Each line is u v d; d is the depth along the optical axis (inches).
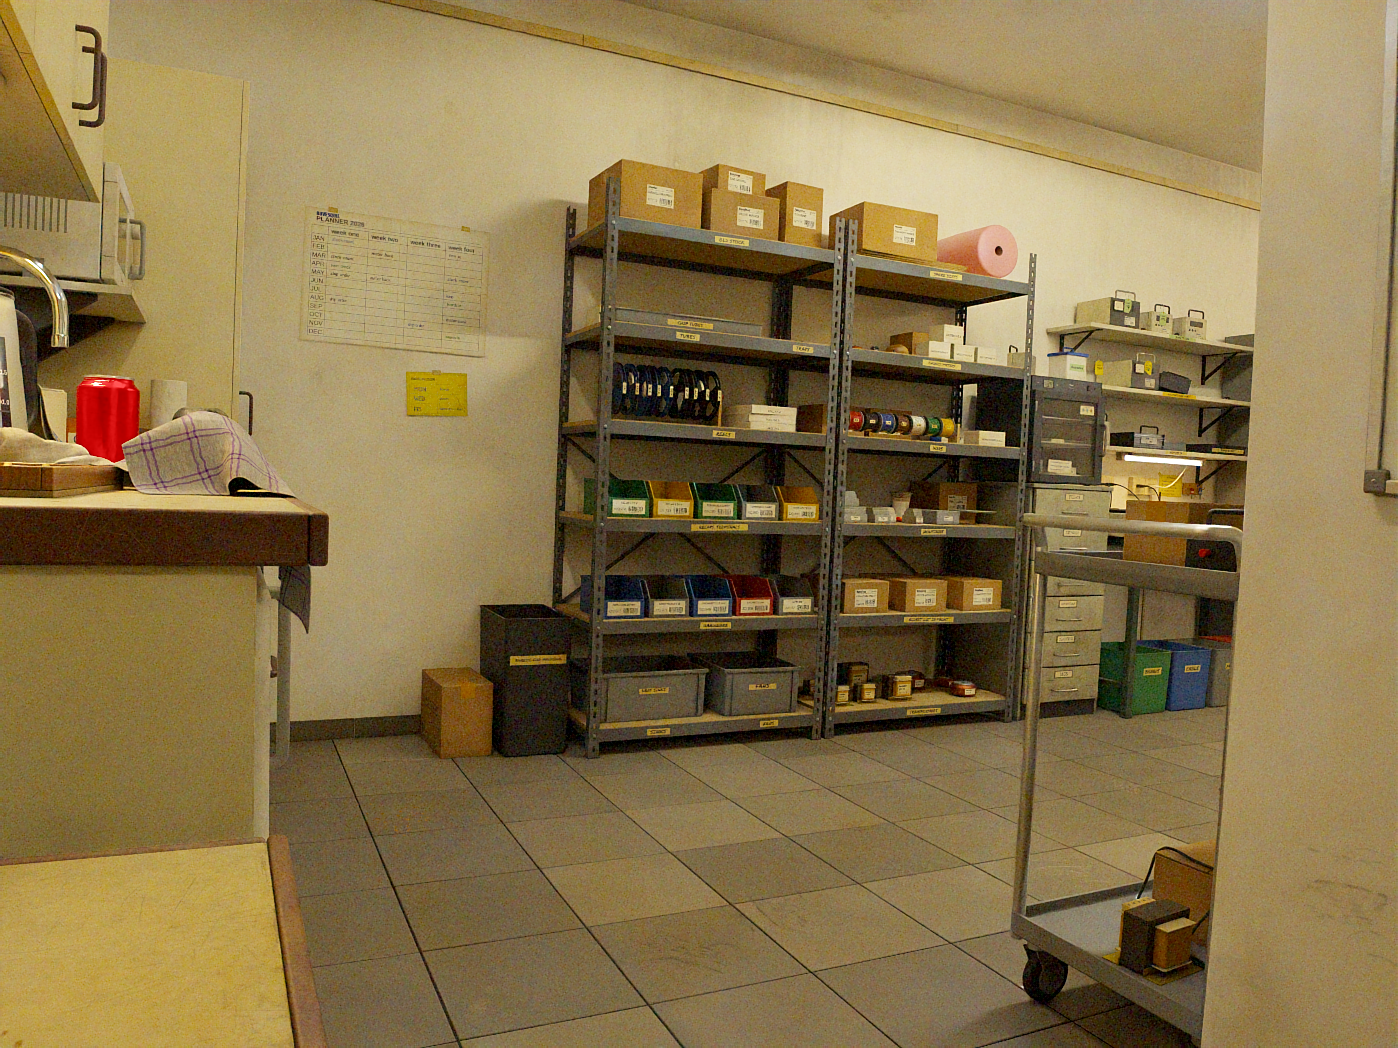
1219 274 205.29
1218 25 144.26
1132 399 194.68
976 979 75.86
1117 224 192.02
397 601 138.50
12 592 22.74
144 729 24.10
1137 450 182.91
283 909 15.95
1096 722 165.34
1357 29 46.94
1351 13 47.19
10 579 22.70
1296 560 49.77
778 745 143.22
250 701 25.12
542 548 146.94
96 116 70.83
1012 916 72.28
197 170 103.10
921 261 150.91
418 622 139.90
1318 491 48.78
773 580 145.75
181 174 102.48
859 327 168.06
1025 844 71.82
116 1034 12.12
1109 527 62.18
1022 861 71.91
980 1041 67.08
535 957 76.69
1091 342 190.80
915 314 172.79
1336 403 48.00
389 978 72.25
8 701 22.82
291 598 38.53
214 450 35.70
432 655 141.01
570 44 144.01
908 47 158.24
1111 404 194.00
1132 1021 70.10
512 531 144.87
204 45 123.79
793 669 145.86
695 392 139.07
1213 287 204.71
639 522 133.39
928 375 171.52
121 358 101.23
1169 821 115.12
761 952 79.21
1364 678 46.54
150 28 121.06
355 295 133.56
